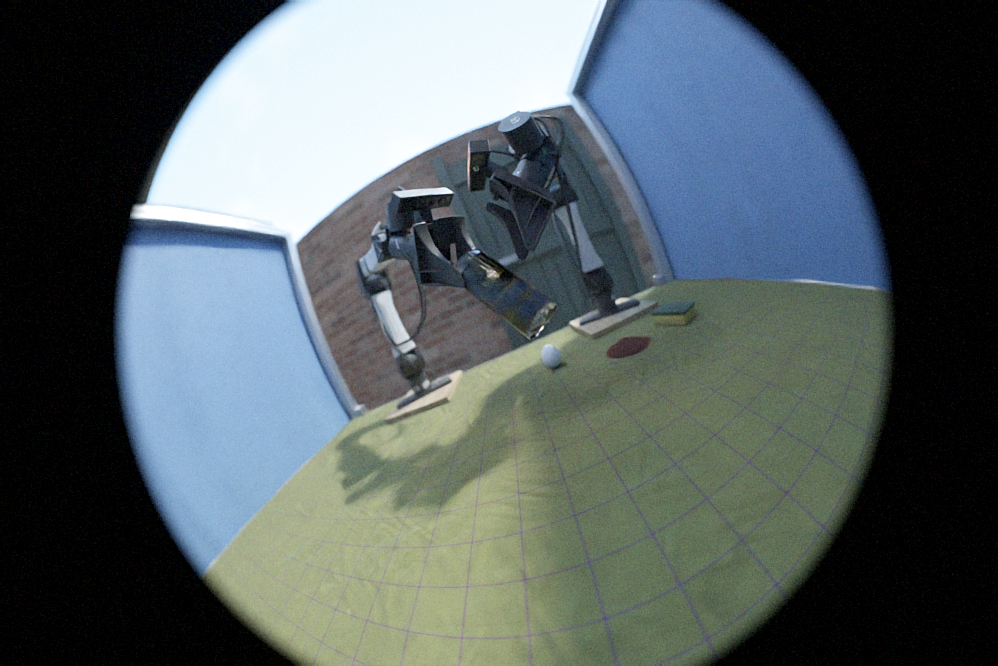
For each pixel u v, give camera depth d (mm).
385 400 1910
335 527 228
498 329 1805
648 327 500
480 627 83
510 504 219
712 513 99
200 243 281
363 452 491
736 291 399
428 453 395
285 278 718
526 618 86
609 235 1645
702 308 432
